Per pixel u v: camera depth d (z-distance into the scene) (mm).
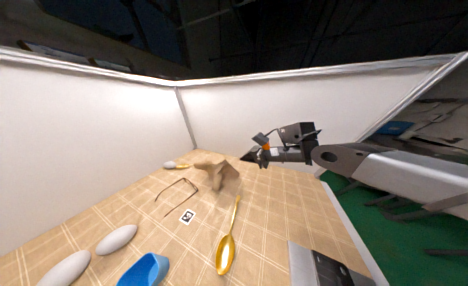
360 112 317
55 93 255
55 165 285
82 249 267
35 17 578
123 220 333
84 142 319
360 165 113
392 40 3464
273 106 406
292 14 3902
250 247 272
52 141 270
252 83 383
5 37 532
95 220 333
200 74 1823
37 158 258
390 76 253
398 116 1110
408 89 255
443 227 846
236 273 230
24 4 547
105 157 372
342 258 253
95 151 345
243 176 533
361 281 213
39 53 530
